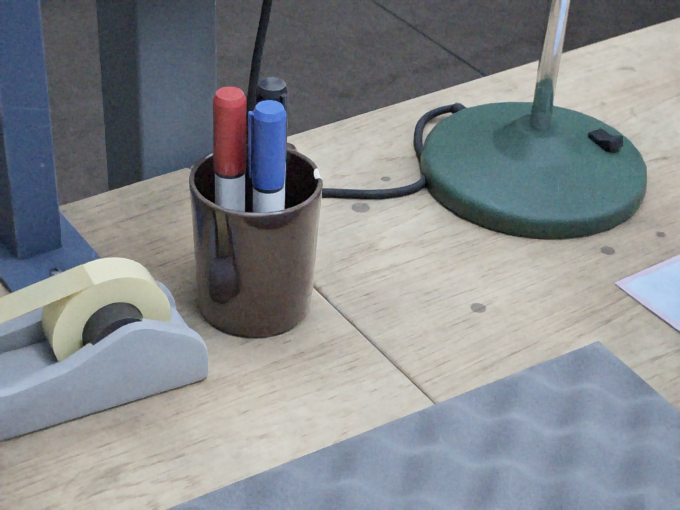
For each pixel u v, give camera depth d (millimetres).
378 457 669
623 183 891
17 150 773
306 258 754
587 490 653
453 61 2882
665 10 3140
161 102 891
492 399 717
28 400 685
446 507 648
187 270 822
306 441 705
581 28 3042
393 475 668
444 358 765
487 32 3003
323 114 2672
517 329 790
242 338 771
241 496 652
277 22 2995
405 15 3054
